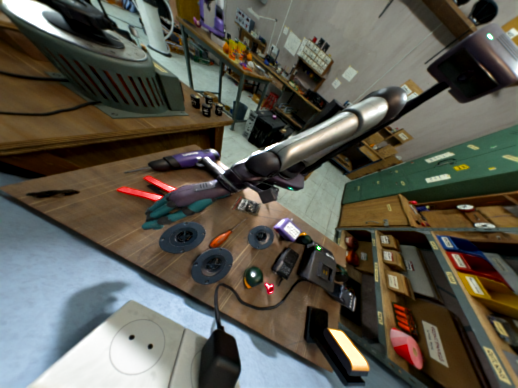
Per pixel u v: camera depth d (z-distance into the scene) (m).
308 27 1.888
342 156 2.890
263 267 0.324
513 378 0.435
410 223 1.091
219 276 0.254
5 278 0.114
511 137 1.127
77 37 0.236
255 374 0.173
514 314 0.584
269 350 0.239
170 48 2.180
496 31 0.217
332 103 0.406
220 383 0.096
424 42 1.544
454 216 1.210
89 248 0.211
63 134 0.261
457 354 0.634
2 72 0.263
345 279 0.381
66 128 0.269
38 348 0.089
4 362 0.077
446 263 0.763
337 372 0.217
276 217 0.432
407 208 1.246
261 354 0.217
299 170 0.558
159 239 0.241
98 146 0.360
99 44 0.252
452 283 0.687
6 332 0.088
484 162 1.103
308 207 1.698
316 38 1.829
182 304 0.217
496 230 0.737
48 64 0.324
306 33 1.941
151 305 0.178
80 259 0.180
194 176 0.369
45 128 0.252
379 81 1.956
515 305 0.626
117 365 0.081
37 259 0.145
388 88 0.222
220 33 1.120
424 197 1.368
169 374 0.092
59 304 0.119
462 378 0.583
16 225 0.170
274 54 2.316
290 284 0.333
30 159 0.265
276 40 2.162
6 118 0.233
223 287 0.265
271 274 0.324
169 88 0.373
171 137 0.504
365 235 1.528
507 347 0.522
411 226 1.089
